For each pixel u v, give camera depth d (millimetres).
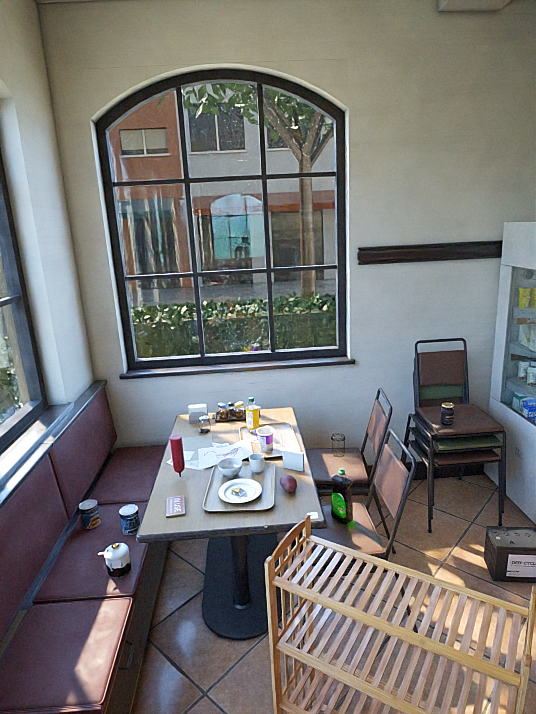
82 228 2772
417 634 1174
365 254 2893
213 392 3101
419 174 2807
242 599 2260
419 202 2852
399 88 2672
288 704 1513
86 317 2916
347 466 2682
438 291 3010
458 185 2838
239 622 2189
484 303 3051
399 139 2747
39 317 2404
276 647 1447
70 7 2463
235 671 1970
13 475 1851
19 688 1469
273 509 1892
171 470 2240
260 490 1990
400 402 3204
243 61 2586
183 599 2376
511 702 1237
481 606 2233
